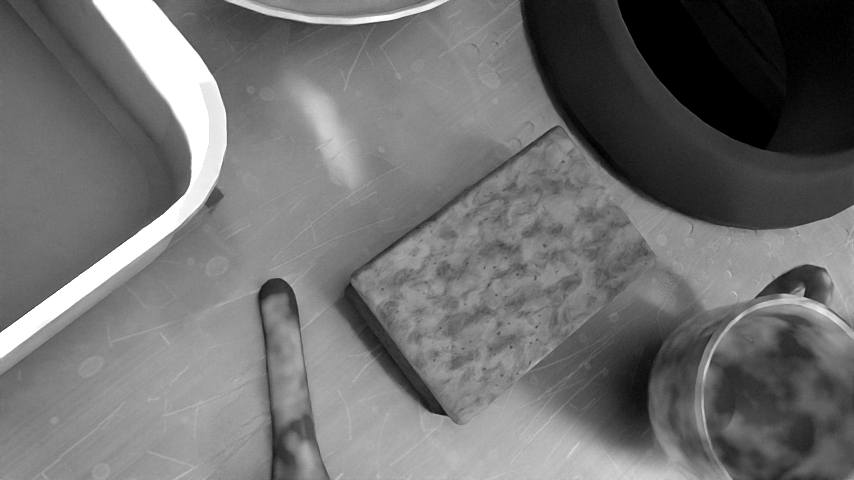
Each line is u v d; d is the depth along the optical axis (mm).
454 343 266
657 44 689
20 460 259
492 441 300
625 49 311
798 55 432
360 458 287
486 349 268
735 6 1070
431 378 262
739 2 1059
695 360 263
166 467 270
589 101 322
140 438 269
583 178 289
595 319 320
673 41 672
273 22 307
